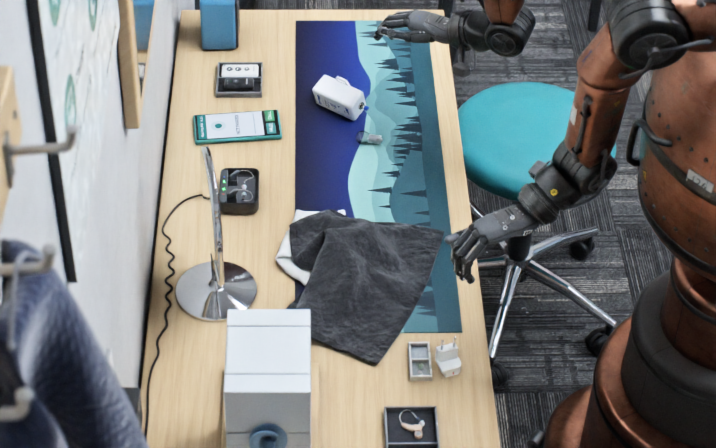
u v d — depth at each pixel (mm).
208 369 2159
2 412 907
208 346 2195
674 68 2009
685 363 2313
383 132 2586
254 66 2715
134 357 2110
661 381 2326
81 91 1532
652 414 2384
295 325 1914
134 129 2128
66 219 1446
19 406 901
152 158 2386
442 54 2770
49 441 1017
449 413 2096
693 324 2279
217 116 2605
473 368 2163
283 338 1895
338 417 2090
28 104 1294
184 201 2442
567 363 3154
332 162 2522
